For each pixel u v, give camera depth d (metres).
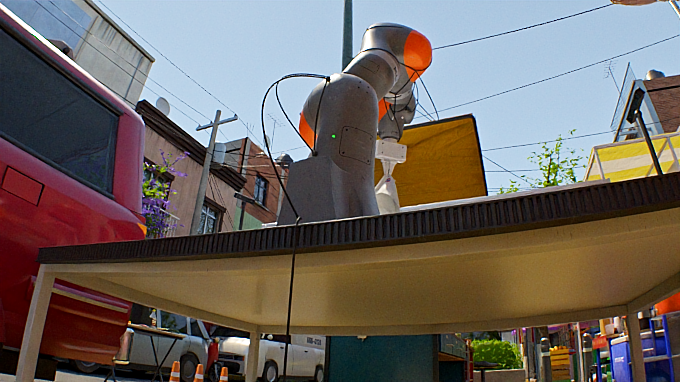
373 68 1.040
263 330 2.027
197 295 1.335
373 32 1.173
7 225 1.122
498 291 1.027
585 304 1.272
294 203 0.753
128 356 1.518
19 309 1.121
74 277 1.153
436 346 1.866
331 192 0.728
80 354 1.319
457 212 0.570
